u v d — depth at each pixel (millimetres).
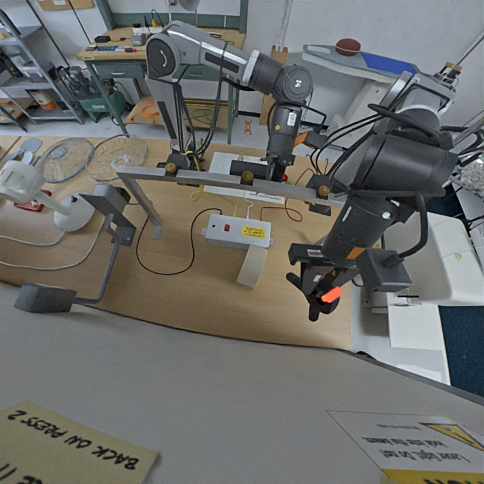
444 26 1050
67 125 2103
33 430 73
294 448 96
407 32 1134
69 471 59
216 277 540
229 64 269
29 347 157
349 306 515
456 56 1176
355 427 119
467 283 383
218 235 527
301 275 294
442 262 409
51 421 81
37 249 552
